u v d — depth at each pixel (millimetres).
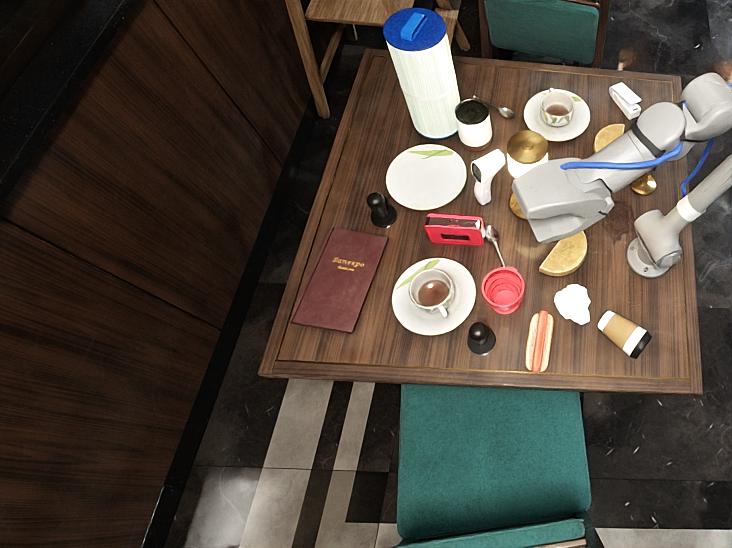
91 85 1127
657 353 1108
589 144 1353
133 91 1240
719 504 1649
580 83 1451
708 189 988
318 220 1170
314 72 1976
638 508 1620
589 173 728
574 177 736
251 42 1693
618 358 1094
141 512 1352
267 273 1849
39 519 1060
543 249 1196
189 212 1461
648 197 1294
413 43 1033
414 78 1097
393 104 1348
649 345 1115
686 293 1182
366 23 1821
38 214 1029
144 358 1332
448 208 1220
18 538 1007
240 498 1517
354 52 2388
